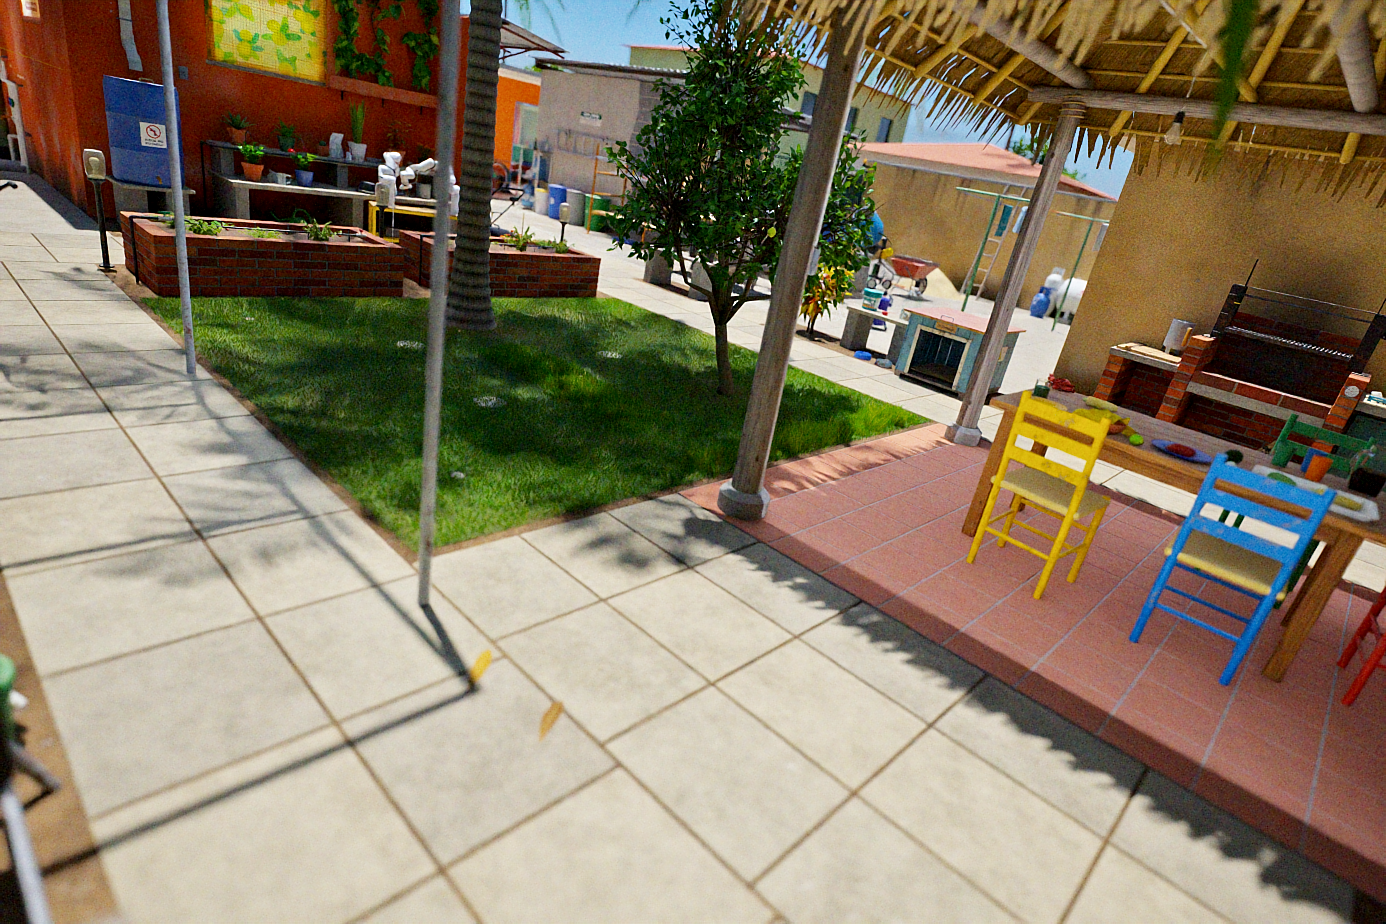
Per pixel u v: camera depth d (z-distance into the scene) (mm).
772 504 3910
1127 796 2342
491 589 2747
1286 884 2124
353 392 4255
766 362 3440
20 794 1688
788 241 3252
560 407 4667
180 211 3796
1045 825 2165
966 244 15571
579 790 1982
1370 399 5209
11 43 8619
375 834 1751
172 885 1559
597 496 3623
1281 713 2945
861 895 1838
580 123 14273
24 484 2824
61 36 6836
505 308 6888
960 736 2462
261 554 2688
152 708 1970
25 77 8371
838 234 4988
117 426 3387
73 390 3648
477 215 5745
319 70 8218
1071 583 3687
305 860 1662
